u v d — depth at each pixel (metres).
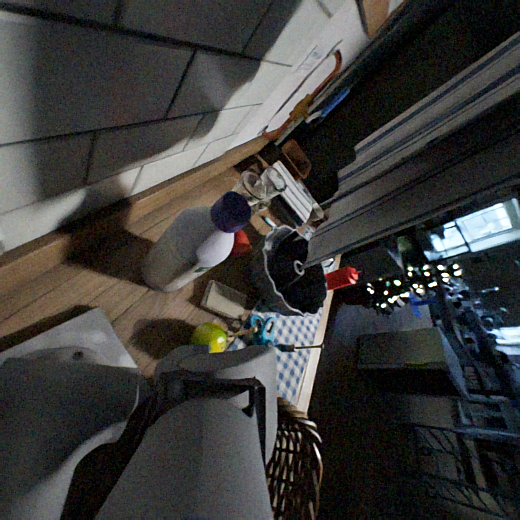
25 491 0.133
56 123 0.143
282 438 0.396
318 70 0.563
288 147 0.930
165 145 0.279
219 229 0.269
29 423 0.157
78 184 0.214
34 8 0.093
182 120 0.257
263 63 0.285
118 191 0.291
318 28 0.318
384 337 2.471
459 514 2.856
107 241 0.371
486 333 4.840
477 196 0.149
